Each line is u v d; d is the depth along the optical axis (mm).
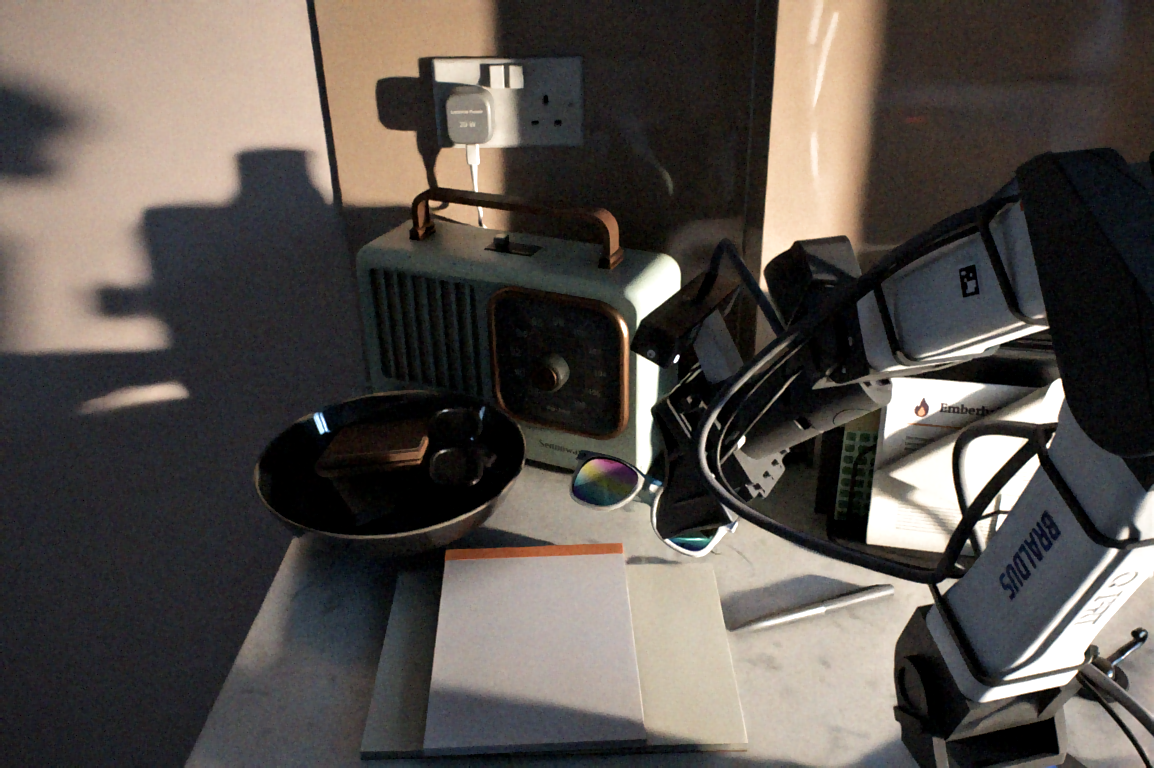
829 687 734
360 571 863
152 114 1029
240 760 691
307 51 990
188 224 1084
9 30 996
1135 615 791
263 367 1162
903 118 846
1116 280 373
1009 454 797
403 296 970
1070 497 441
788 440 714
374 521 903
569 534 900
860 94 839
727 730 692
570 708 701
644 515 922
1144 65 815
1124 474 399
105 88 1019
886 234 895
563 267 900
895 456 835
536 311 904
